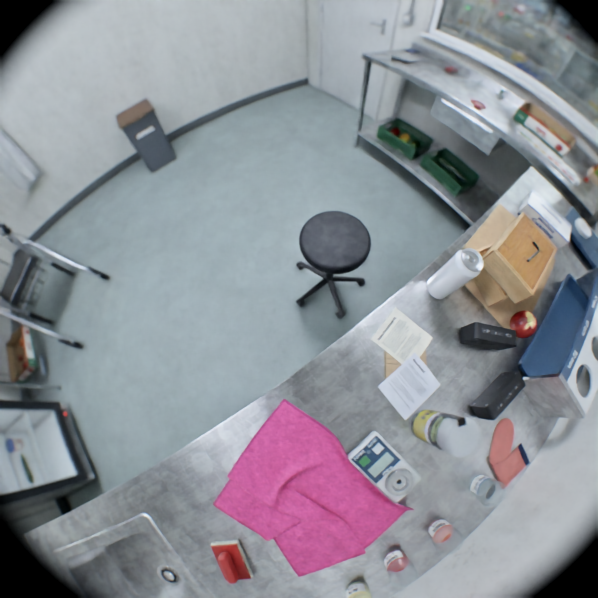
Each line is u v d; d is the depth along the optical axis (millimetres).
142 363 1387
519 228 501
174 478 421
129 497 391
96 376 1342
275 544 367
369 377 507
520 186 737
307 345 1429
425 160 1643
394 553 333
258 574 333
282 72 2337
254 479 419
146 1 967
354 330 548
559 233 577
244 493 413
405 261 1625
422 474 419
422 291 579
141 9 1003
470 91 1083
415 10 1085
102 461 1119
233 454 448
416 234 1708
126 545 438
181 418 1264
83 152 1669
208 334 1460
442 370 505
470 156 1678
